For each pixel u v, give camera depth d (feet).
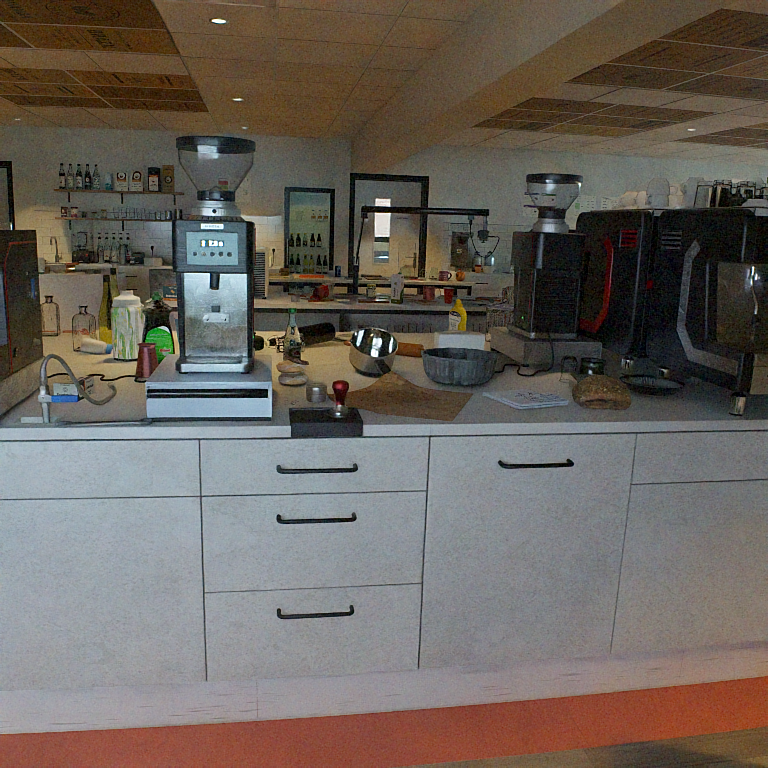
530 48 9.050
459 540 6.436
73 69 16.636
